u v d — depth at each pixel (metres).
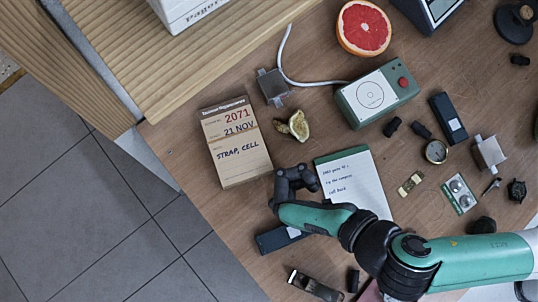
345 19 0.808
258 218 0.781
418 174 0.800
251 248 0.768
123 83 0.320
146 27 0.331
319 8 0.881
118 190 1.657
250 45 0.331
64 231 1.615
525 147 0.817
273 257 0.765
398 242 0.547
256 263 0.762
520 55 0.865
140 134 0.815
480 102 0.838
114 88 0.668
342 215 0.604
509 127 0.826
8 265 1.578
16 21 0.396
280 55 0.846
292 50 0.858
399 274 0.528
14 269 1.575
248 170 0.763
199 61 0.324
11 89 1.751
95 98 0.631
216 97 0.833
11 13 0.383
